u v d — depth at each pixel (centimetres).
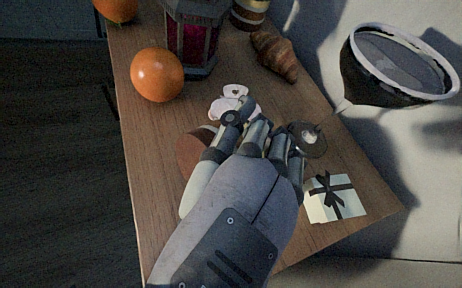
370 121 36.3
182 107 32.2
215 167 10.8
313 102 39.9
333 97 42.2
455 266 28.0
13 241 81.0
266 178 9.7
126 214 93.4
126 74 33.0
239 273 8.0
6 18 111.1
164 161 27.1
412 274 29.2
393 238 37.0
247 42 45.1
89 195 93.9
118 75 32.5
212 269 7.9
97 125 111.8
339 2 37.4
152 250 21.8
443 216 30.1
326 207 24.9
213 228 8.4
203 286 7.7
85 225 87.9
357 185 32.2
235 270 8.0
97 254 84.0
